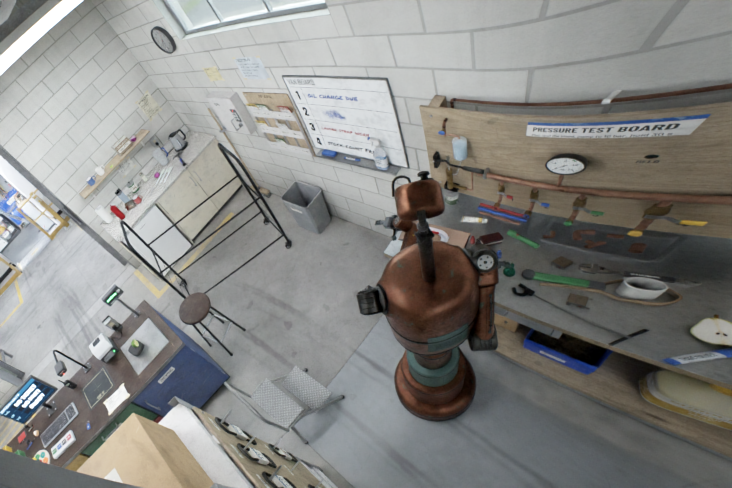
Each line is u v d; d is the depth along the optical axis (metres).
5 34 0.996
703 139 0.966
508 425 1.691
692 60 0.954
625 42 0.976
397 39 1.503
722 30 0.909
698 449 1.442
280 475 1.148
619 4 0.936
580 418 1.578
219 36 2.588
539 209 1.400
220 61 2.860
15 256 8.014
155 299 4.370
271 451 1.436
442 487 1.703
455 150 1.501
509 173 1.398
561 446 1.558
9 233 8.765
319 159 2.931
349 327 2.731
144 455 0.874
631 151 1.048
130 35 3.607
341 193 3.071
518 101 1.253
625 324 1.171
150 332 2.829
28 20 0.996
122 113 4.153
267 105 2.861
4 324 6.343
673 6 0.908
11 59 1.024
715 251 1.199
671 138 0.988
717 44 0.925
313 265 3.315
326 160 2.861
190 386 2.802
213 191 4.410
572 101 1.129
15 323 6.112
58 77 3.685
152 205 4.052
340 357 2.628
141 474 0.841
